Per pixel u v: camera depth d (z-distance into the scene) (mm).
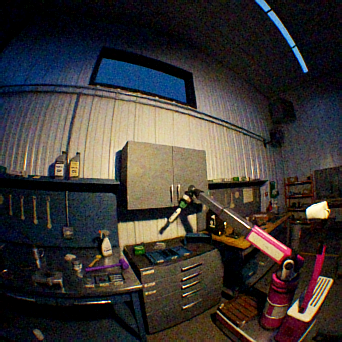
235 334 589
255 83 3550
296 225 1956
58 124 1185
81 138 1306
